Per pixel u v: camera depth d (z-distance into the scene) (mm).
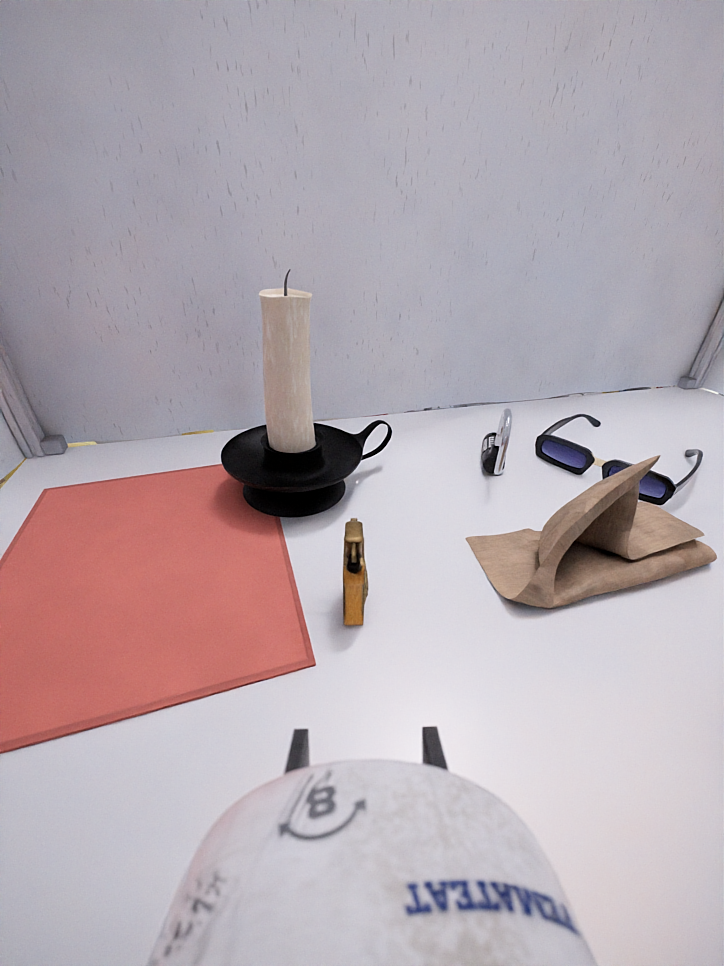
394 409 569
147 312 422
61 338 416
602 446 493
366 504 380
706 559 305
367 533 344
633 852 167
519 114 422
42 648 242
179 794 182
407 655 246
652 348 651
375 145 397
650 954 141
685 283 599
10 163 335
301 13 335
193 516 356
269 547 323
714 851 167
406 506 379
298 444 353
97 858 162
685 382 681
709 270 595
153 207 379
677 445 499
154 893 154
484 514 370
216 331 450
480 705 220
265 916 53
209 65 334
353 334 494
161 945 58
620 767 194
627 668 240
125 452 459
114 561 306
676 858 165
